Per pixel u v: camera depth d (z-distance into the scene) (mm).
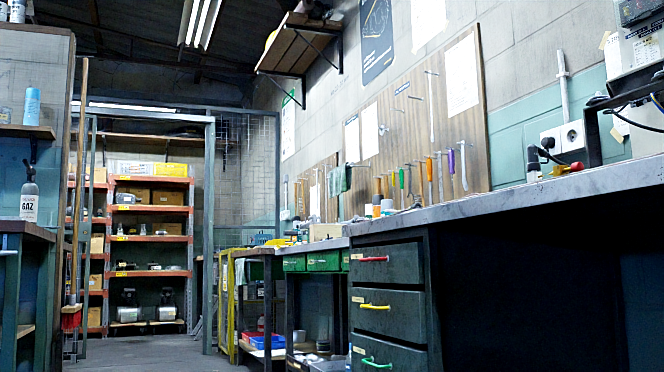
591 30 1502
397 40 2691
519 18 1803
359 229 1478
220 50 6012
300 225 3020
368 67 3021
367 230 1426
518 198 858
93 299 5978
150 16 5403
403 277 1239
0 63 2313
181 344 5031
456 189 2109
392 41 2737
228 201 6712
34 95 2263
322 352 3214
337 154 3439
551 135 1581
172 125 6598
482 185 1948
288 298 3014
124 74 6494
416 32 2493
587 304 1320
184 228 6465
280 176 4854
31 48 2369
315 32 3386
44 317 2183
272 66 4020
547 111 1665
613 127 1416
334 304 3259
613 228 1374
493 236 1245
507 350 1212
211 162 4619
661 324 1264
